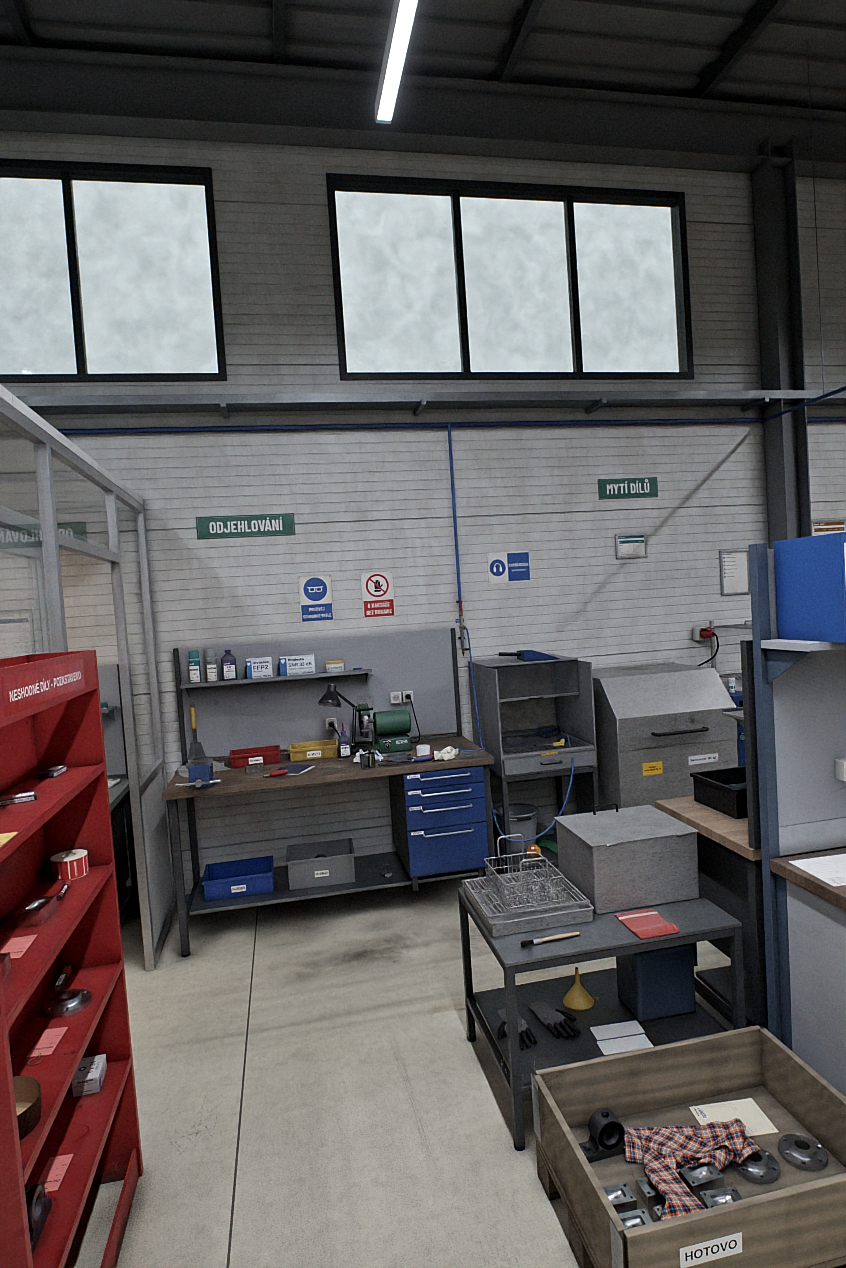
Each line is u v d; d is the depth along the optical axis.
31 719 2.158
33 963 1.599
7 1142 1.352
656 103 4.721
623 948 2.340
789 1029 2.320
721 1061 2.276
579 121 4.647
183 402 4.124
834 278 5.184
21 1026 1.904
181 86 4.165
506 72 4.372
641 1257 1.593
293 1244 1.998
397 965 3.530
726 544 5.081
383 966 3.529
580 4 4.017
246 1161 2.317
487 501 4.727
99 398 4.035
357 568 4.573
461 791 3.948
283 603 4.491
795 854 2.482
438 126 4.468
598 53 4.444
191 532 4.368
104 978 2.149
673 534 4.999
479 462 4.707
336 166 4.467
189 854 4.427
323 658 4.508
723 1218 1.631
